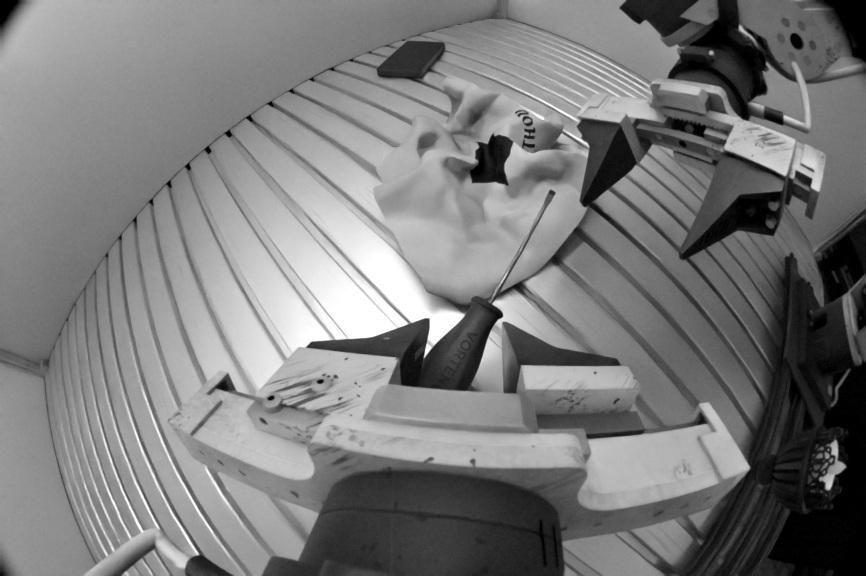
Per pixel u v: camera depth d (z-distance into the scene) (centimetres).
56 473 13.1
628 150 14.7
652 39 28.8
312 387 7.5
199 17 16.9
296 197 26.5
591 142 15.4
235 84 29.2
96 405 19.1
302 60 33.8
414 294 21.8
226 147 32.0
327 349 9.9
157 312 22.9
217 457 6.6
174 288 23.7
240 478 6.9
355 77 37.0
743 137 6.5
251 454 6.4
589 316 20.4
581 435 5.8
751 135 6.1
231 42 23.4
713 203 8.4
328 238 24.4
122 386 20.0
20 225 10.4
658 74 34.0
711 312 19.4
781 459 5.8
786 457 5.4
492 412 5.2
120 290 24.6
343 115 32.2
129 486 15.6
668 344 18.9
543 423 7.3
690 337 19.0
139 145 23.5
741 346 17.7
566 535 5.2
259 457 6.3
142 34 12.6
